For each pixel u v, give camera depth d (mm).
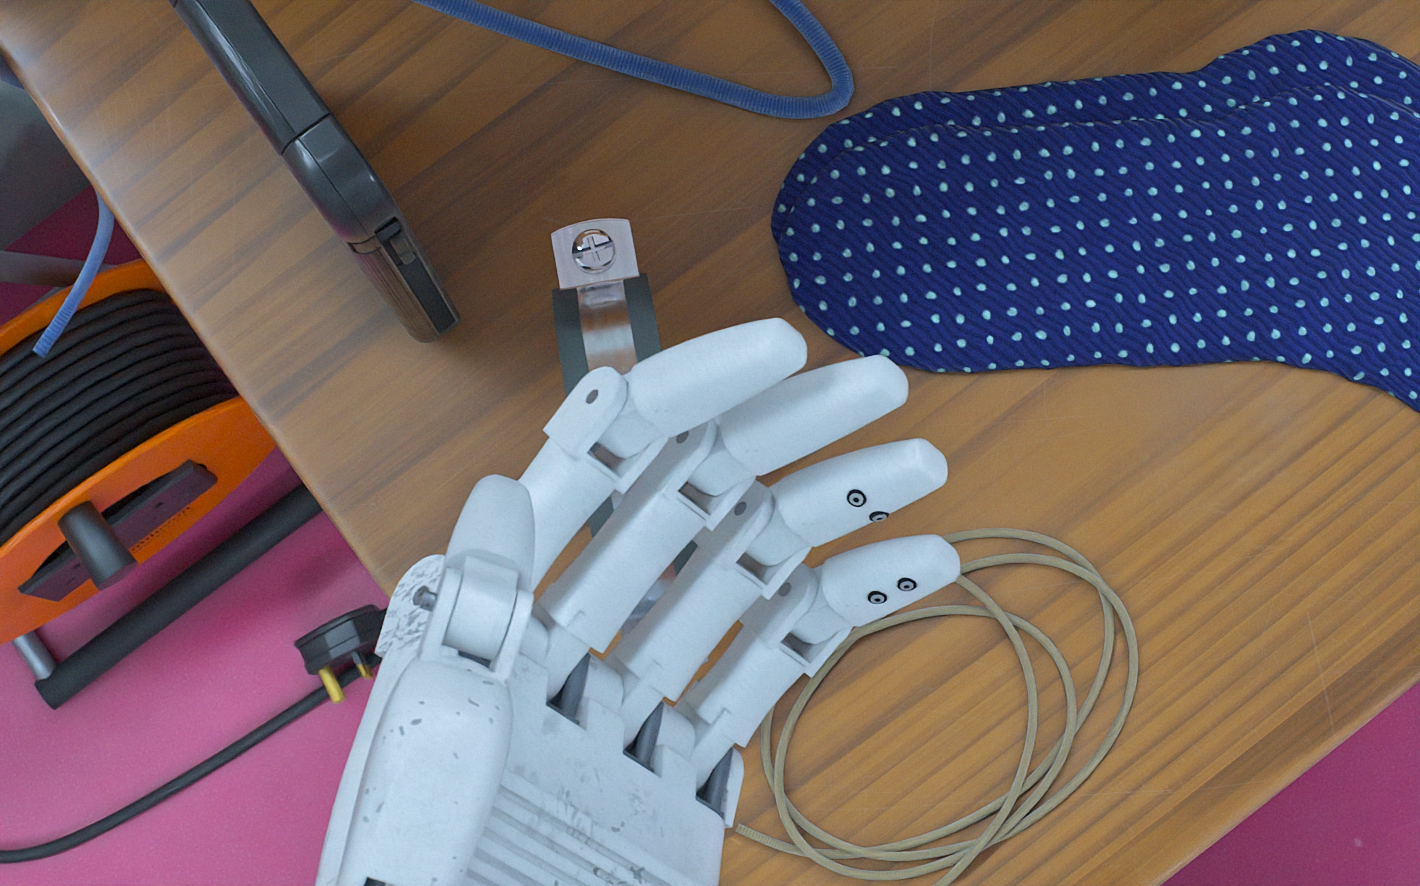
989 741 664
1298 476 673
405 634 424
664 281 679
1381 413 676
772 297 679
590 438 425
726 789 465
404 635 424
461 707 369
